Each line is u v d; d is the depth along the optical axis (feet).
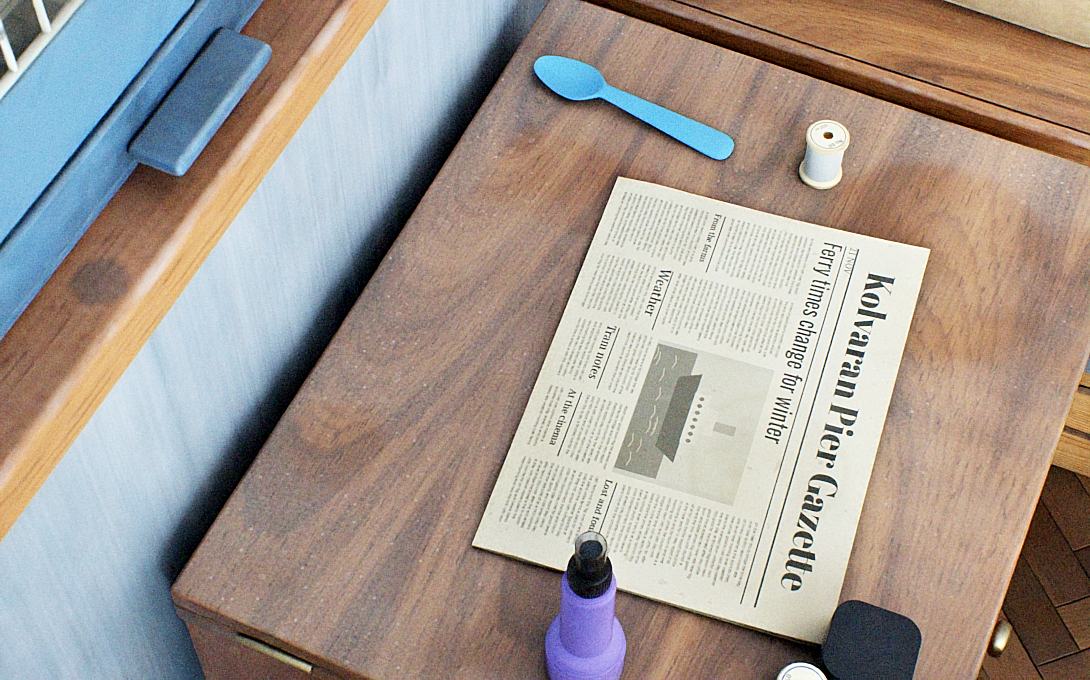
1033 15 4.412
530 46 4.263
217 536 3.512
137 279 1.353
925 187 4.036
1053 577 6.352
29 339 1.320
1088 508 6.511
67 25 1.252
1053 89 4.342
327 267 3.850
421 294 3.849
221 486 3.736
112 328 1.330
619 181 4.020
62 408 1.297
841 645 3.258
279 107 1.459
